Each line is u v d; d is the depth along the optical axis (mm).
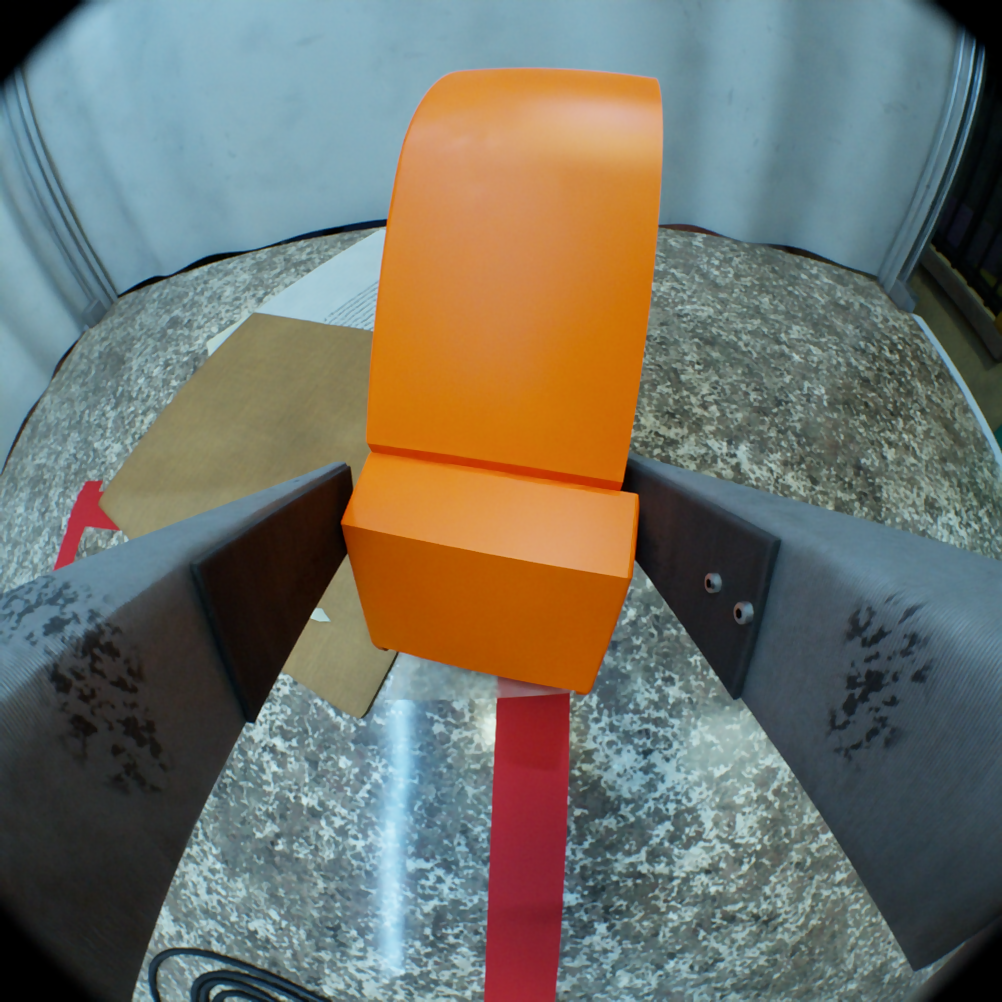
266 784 154
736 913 115
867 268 369
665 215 377
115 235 347
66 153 197
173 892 112
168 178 307
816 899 108
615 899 128
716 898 121
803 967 84
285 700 175
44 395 325
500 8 196
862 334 303
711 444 240
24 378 291
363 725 171
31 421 303
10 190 154
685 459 235
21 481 255
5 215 164
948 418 254
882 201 282
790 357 280
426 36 217
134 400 288
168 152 275
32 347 298
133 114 208
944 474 225
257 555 52
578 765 161
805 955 89
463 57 240
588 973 107
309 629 189
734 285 328
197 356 307
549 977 107
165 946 87
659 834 142
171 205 341
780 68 193
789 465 232
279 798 151
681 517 66
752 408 254
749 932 107
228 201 344
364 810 151
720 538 54
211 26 149
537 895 131
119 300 411
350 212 396
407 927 122
